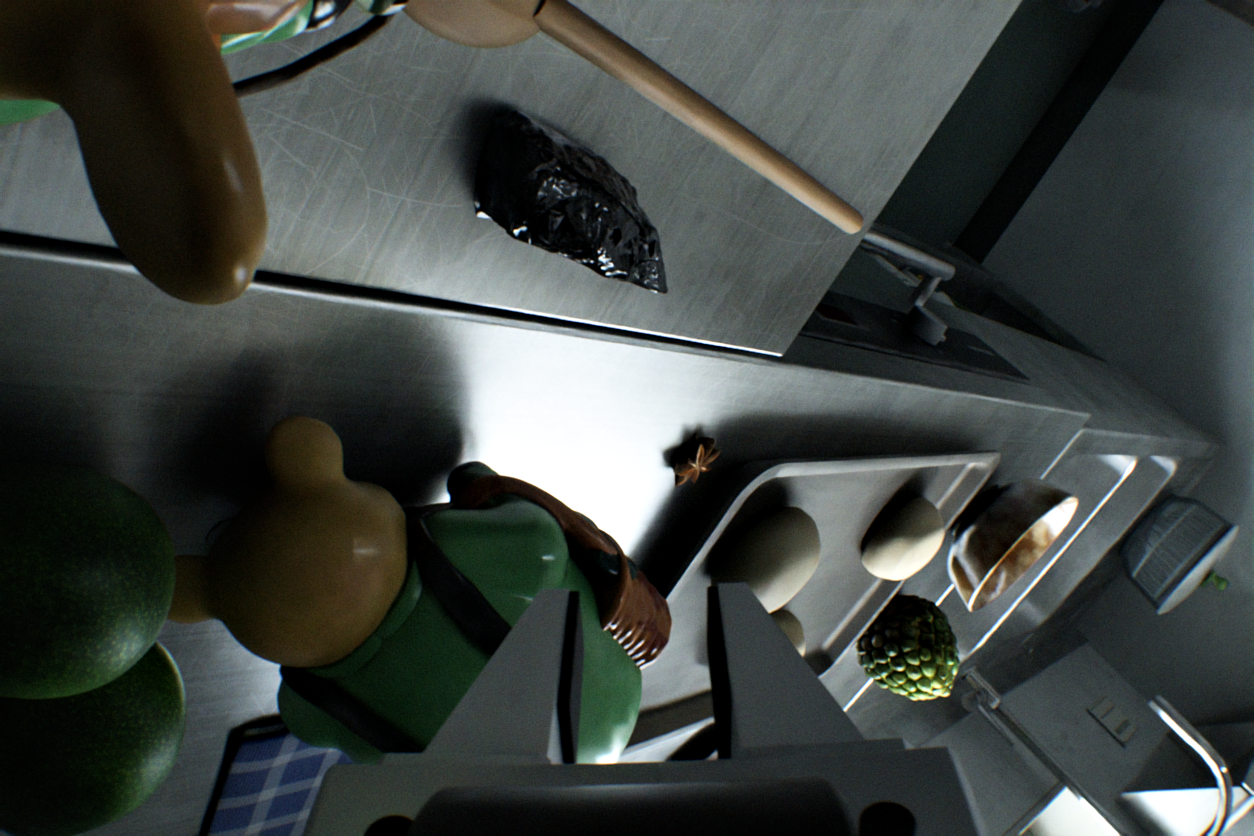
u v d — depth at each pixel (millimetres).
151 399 302
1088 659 2311
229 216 69
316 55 98
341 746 360
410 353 363
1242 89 2200
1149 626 2305
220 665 409
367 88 280
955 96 478
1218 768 1443
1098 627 2385
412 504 422
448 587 343
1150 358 2335
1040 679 2048
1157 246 2330
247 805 487
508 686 154
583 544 393
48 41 67
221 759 456
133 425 303
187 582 316
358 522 322
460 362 383
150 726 310
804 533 643
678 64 351
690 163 390
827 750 132
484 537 352
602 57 312
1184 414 2278
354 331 339
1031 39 2240
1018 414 892
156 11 66
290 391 337
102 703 300
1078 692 2103
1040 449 1028
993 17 453
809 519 657
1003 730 1625
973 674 1718
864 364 654
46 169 234
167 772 325
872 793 106
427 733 340
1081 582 1976
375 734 340
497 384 406
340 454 329
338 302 326
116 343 280
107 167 70
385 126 293
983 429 852
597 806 83
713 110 363
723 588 180
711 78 366
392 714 338
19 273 246
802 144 427
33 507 251
